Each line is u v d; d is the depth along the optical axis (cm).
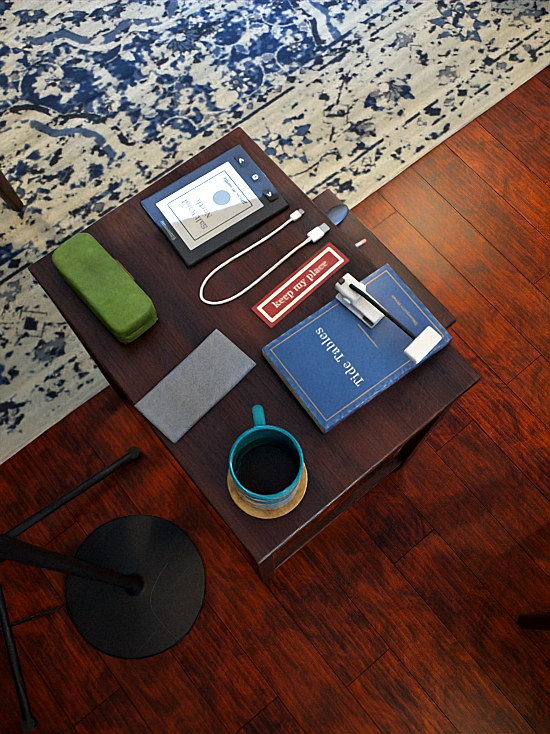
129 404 151.1
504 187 168.7
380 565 139.7
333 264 100.3
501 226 165.2
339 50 182.1
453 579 138.7
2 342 155.3
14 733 129.8
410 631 135.5
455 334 156.1
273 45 182.6
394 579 138.8
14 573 139.5
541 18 185.7
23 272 161.0
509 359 154.1
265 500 80.5
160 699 131.7
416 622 136.1
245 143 107.4
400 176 169.9
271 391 94.2
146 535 139.8
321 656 134.1
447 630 135.5
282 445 87.4
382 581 138.7
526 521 142.4
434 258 162.4
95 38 183.8
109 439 148.5
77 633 135.7
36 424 149.1
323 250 101.0
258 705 131.3
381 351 93.4
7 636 127.5
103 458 147.2
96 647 133.2
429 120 174.5
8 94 178.1
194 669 133.4
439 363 95.4
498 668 133.2
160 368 95.3
